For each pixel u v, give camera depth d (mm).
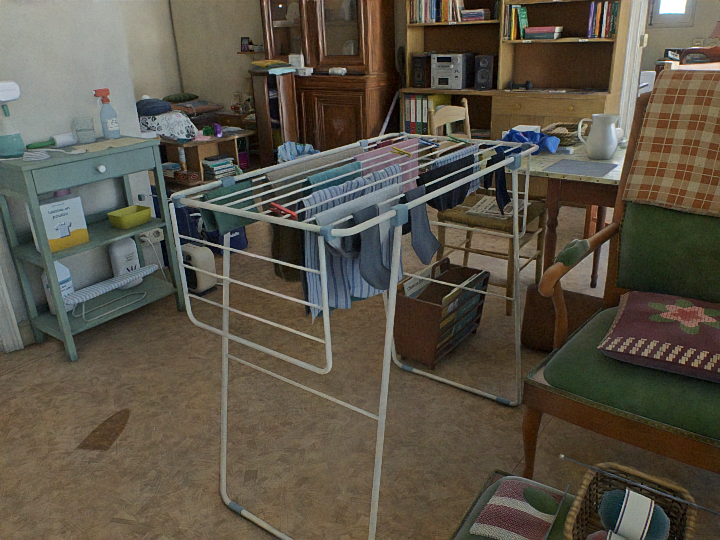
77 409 2230
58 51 2584
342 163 1780
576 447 1924
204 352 2590
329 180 1487
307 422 2101
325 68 5243
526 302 2474
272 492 1789
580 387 1565
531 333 2480
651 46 6149
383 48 5046
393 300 1271
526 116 4311
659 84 1738
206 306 3025
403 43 5128
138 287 2955
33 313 2673
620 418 1492
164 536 1649
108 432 2091
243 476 1859
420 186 1386
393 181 1593
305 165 1659
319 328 2756
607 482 1230
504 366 2391
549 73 4454
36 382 2417
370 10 4808
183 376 2415
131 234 2667
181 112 4166
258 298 3091
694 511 1095
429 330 2307
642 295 1706
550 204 2305
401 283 2425
